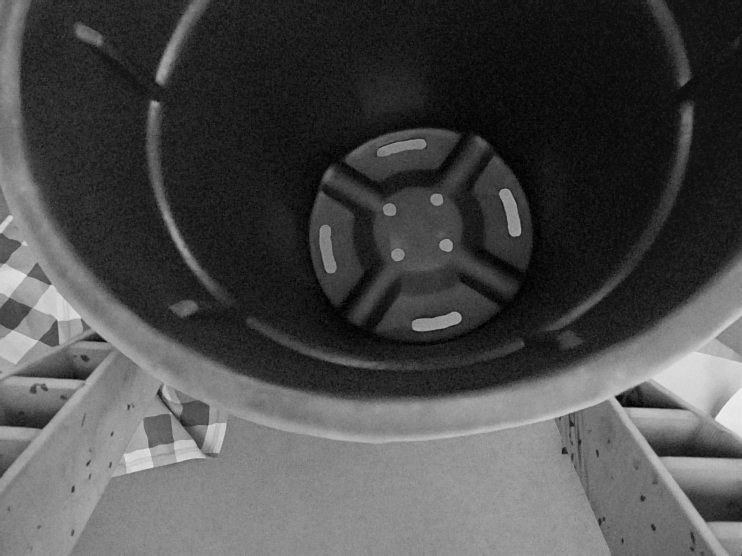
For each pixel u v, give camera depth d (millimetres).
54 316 363
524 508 368
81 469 75
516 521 363
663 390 88
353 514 346
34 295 367
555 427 399
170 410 339
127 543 315
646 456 72
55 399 78
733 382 442
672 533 65
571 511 373
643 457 73
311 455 357
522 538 359
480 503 364
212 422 353
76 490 74
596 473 86
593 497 87
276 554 327
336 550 335
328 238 434
